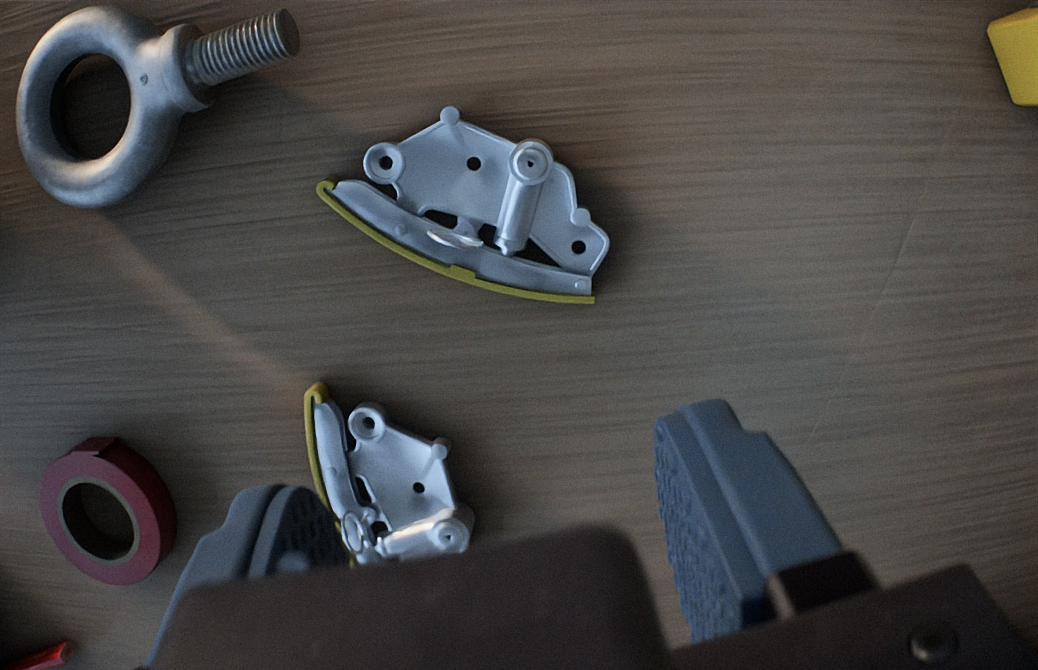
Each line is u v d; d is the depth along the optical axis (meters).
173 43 0.265
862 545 0.333
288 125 0.303
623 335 0.316
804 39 0.289
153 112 0.278
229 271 0.316
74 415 0.333
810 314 0.312
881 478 0.326
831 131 0.296
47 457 0.339
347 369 0.323
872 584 0.071
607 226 0.307
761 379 0.318
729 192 0.303
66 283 0.320
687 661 0.062
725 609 0.082
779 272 0.309
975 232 0.302
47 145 0.289
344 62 0.297
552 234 0.302
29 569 0.355
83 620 0.359
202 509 0.340
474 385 0.323
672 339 0.316
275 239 0.313
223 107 0.302
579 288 0.303
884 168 0.298
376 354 0.321
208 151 0.306
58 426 0.335
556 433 0.326
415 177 0.299
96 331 0.324
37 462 0.340
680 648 0.064
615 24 0.291
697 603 0.108
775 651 0.061
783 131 0.297
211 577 0.095
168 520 0.332
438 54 0.296
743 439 0.103
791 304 0.311
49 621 0.362
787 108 0.295
